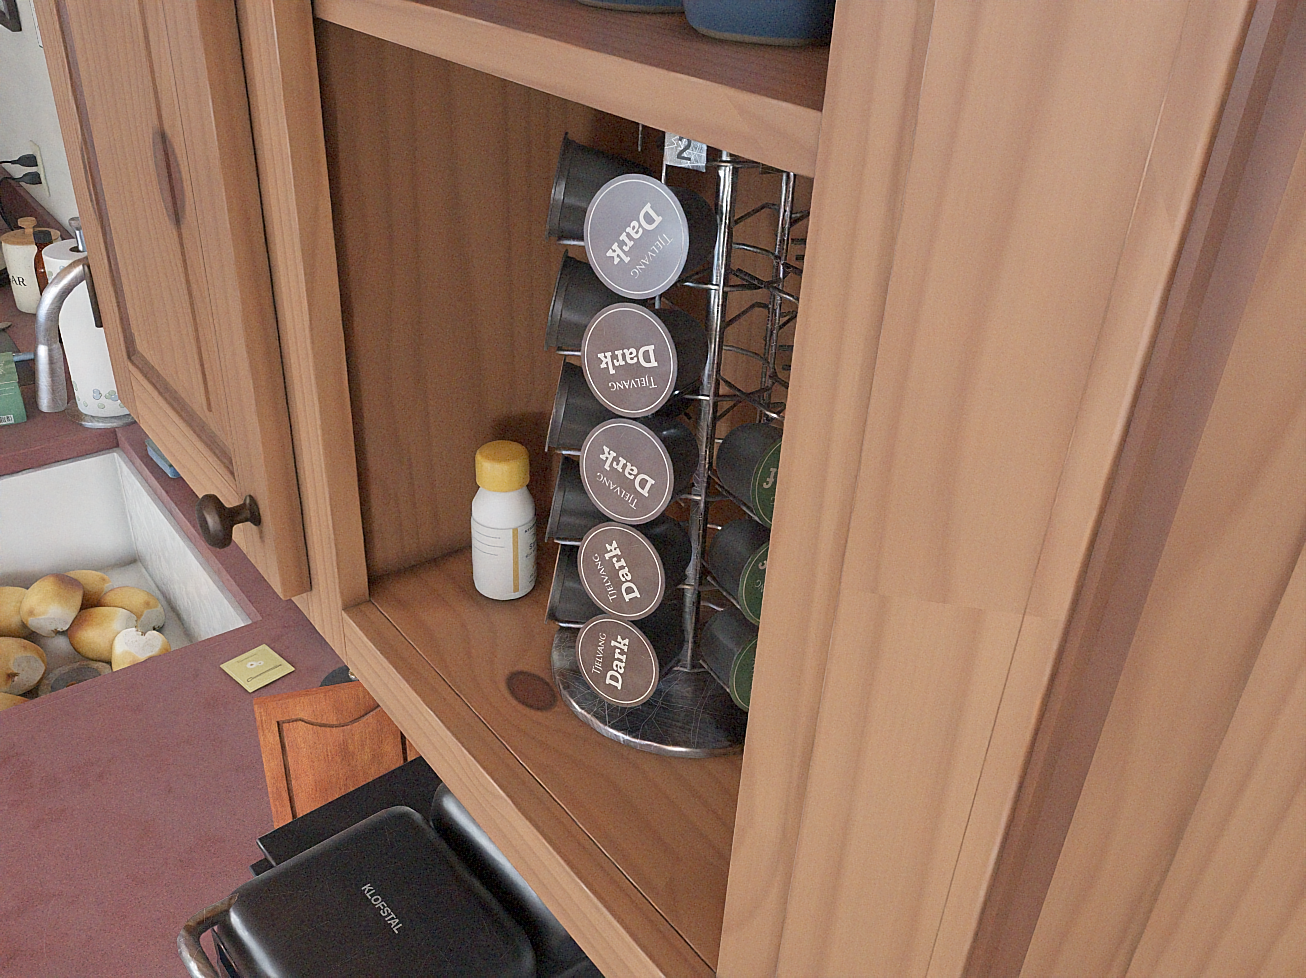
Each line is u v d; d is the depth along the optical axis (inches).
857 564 10.41
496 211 24.79
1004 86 7.82
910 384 9.27
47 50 29.95
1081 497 8.27
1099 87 7.28
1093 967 9.70
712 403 20.19
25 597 68.45
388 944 26.19
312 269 21.85
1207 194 7.07
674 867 19.82
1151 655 8.45
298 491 25.80
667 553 20.51
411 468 26.33
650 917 18.87
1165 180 7.11
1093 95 7.33
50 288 56.60
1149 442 7.95
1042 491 8.53
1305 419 6.99
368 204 22.79
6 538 72.60
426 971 25.62
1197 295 7.39
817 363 11.16
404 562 27.42
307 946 26.04
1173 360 7.63
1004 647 9.27
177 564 68.74
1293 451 7.11
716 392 21.38
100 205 30.77
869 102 9.74
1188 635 8.11
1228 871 8.18
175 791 46.85
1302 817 7.60
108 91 26.29
